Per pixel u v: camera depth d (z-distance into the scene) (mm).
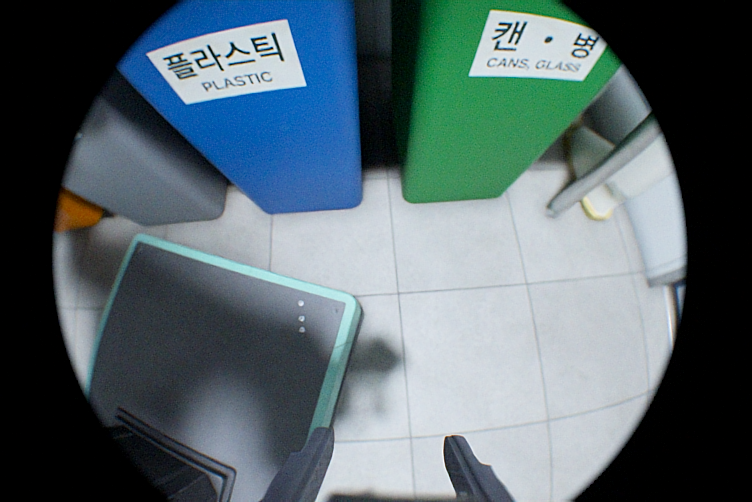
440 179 569
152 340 372
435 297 618
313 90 329
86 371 588
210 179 627
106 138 352
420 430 543
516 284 620
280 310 379
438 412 552
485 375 568
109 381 355
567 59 285
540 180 693
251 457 326
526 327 592
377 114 767
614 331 579
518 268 630
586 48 264
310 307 379
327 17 241
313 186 564
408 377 574
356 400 564
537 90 339
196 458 319
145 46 231
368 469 525
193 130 372
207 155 435
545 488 493
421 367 578
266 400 346
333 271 643
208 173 618
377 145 737
